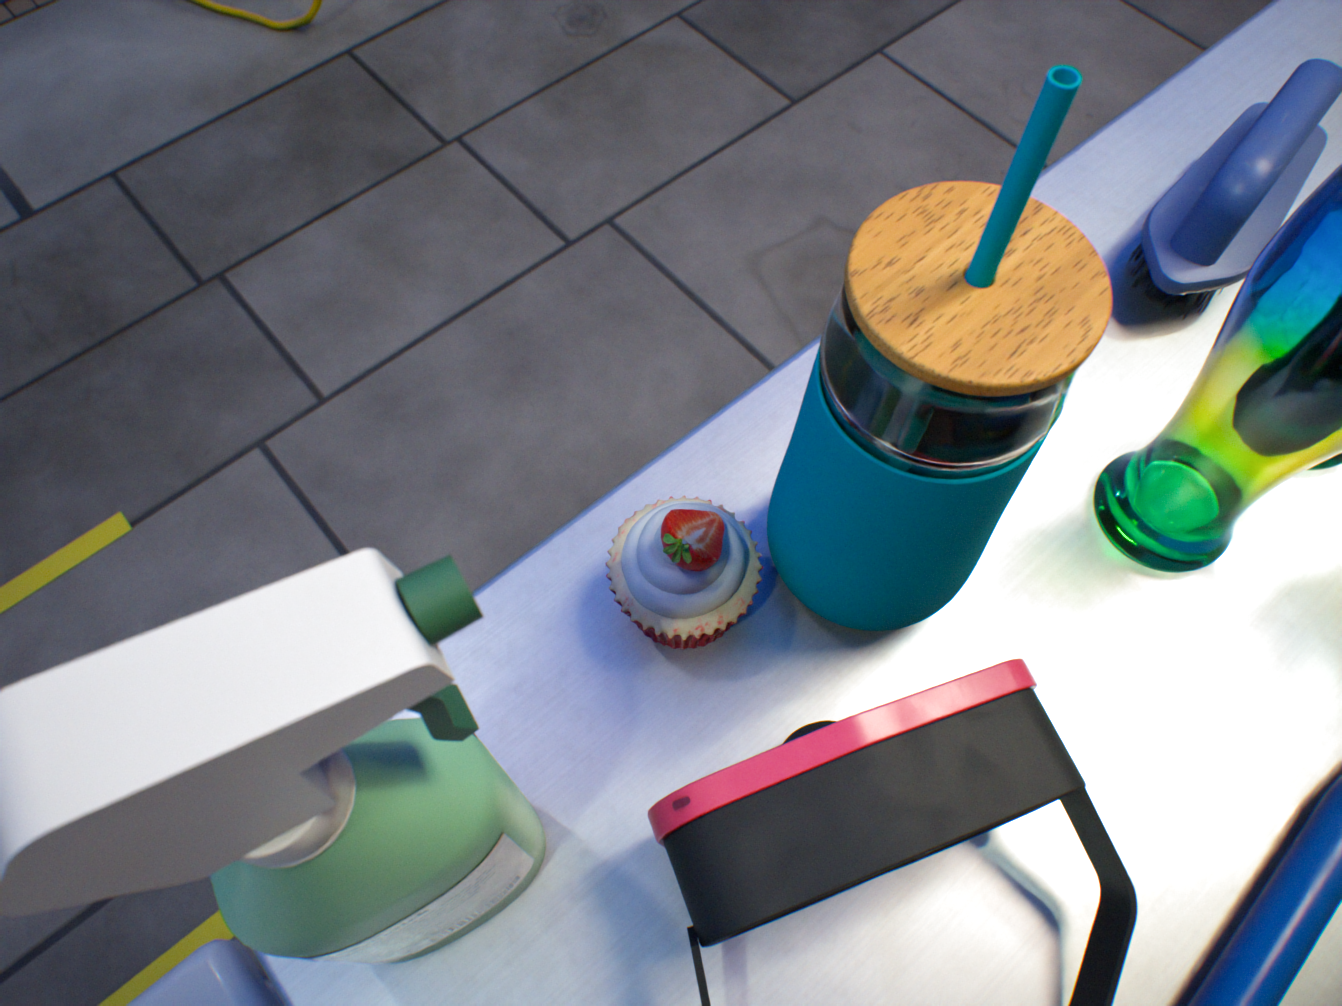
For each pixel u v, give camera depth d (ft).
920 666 1.435
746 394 1.657
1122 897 1.182
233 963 2.254
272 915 0.820
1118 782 1.357
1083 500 1.560
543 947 1.264
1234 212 1.550
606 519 1.548
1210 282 1.625
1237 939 1.220
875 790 1.074
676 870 1.132
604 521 1.547
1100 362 1.683
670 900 1.290
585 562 1.514
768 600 1.484
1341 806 1.275
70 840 0.524
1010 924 1.274
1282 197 1.700
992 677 1.162
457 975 1.249
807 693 1.418
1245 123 1.784
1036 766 1.114
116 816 0.530
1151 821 1.332
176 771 0.527
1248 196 1.534
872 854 1.048
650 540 1.327
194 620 0.575
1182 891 1.291
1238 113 1.964
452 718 0.784
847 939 1.267
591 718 1.402
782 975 1.248
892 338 0.889
